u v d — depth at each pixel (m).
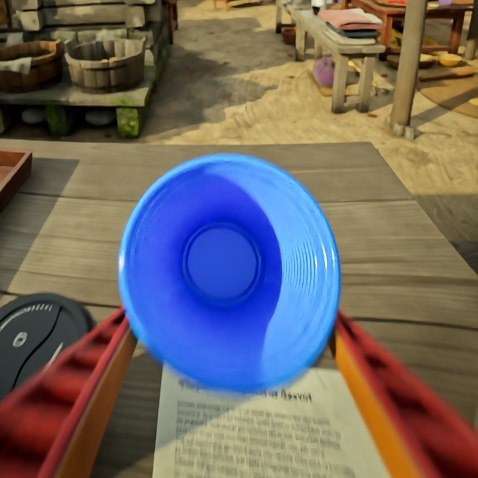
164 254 0.149
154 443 0.245
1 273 0.399
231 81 2.547
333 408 0.256
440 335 0.300
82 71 1.827
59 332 0.221
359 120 1.865
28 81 1.908
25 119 2.045
